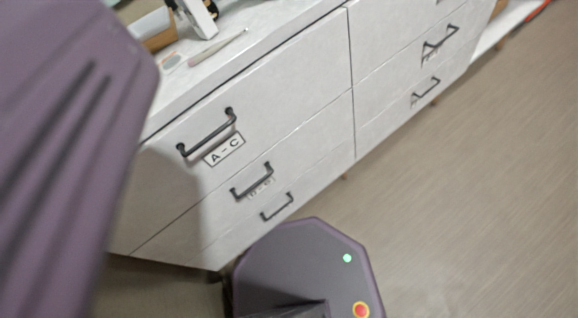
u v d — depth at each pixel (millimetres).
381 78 592
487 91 1120
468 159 972
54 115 69
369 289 640
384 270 856
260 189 607
